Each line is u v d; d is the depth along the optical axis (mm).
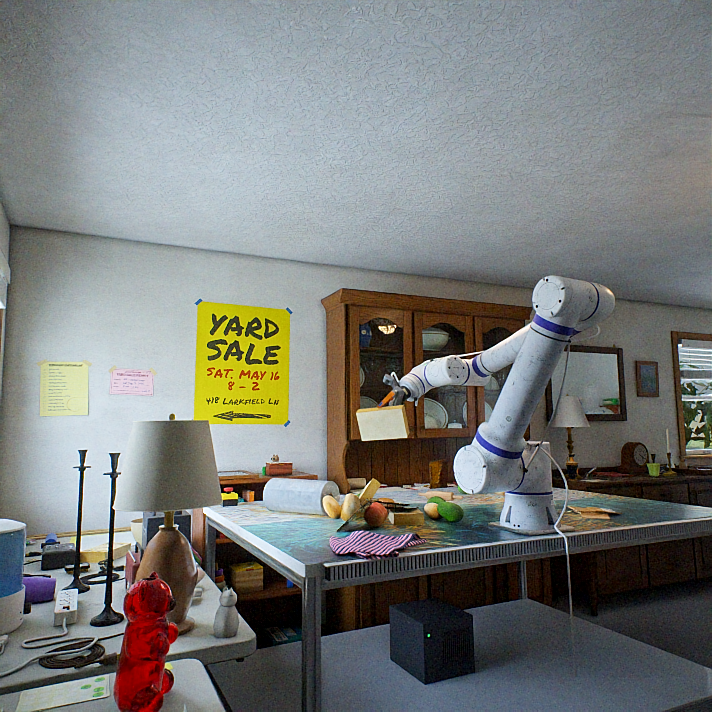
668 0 1433
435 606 2500
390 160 2235
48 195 2552
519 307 3844
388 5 1424
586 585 3771
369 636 2768
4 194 2543
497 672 2365
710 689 2233
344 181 2419
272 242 3205
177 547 1442
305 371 3514
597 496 2817
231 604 1406
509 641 2696
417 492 3028
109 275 3088
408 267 3740
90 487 2945
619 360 4671
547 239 3215
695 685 2264
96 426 2985
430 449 3806
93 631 1455
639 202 2704
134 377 3086
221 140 2070
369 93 1789
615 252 3481
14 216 2801
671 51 1624
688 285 4350
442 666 2297
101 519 2951
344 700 2137
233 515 2317
